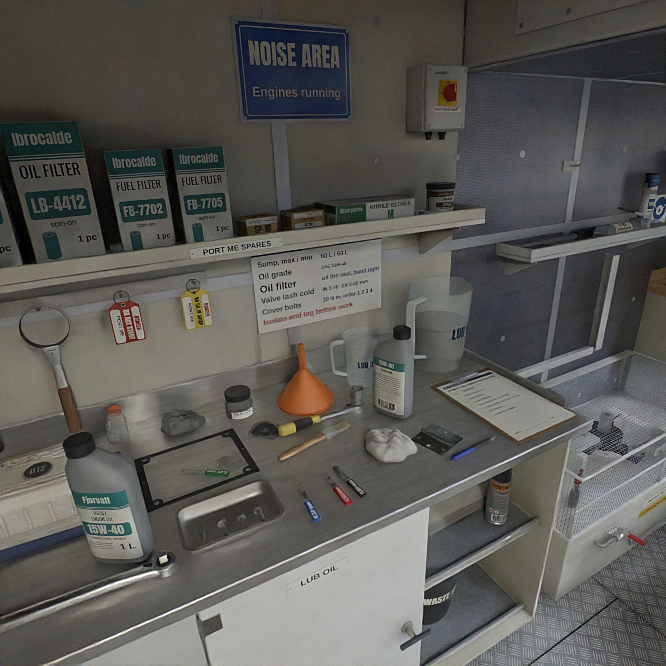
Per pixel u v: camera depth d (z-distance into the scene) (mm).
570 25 1018
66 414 1070
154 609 698
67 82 910
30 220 830
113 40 924
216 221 989
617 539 1567
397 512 875
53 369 1035
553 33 1058
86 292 1049
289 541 815
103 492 713
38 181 817
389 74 1232
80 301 1049
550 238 1691
